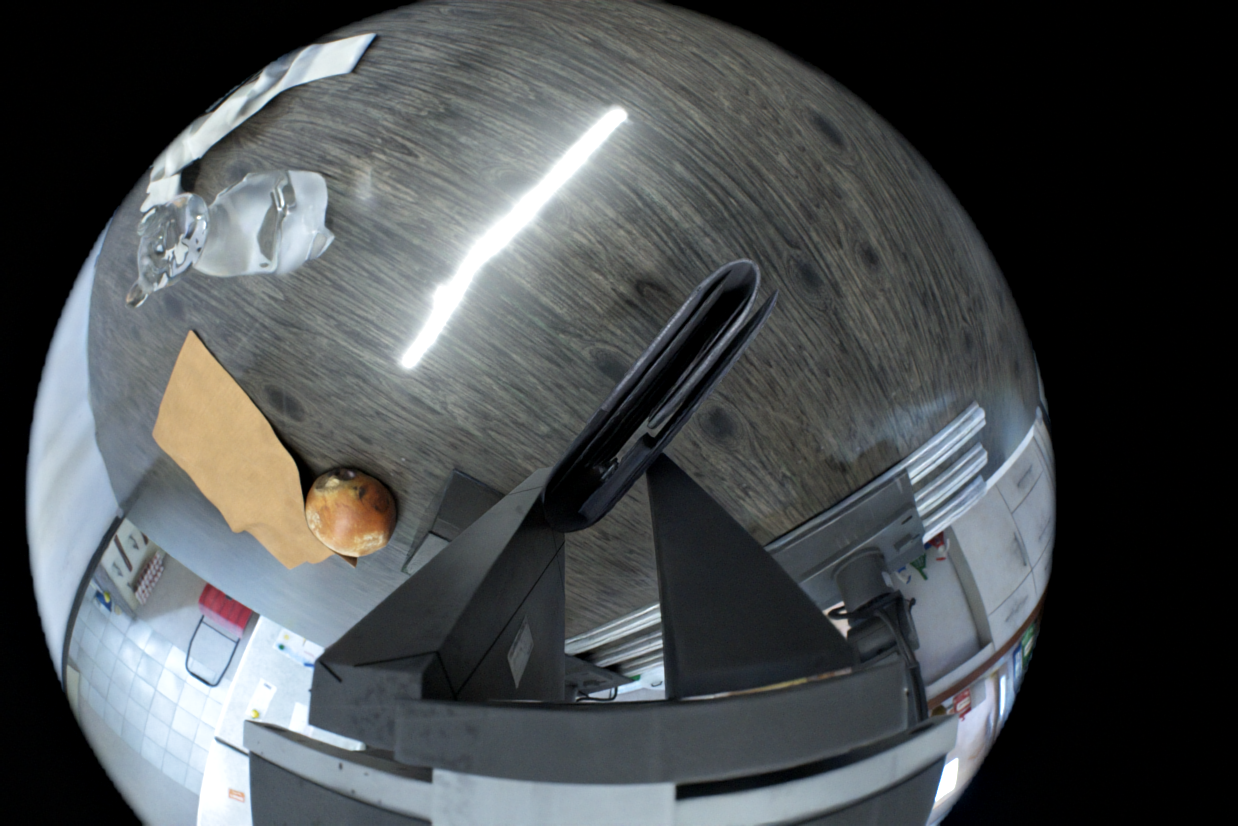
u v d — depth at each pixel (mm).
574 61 115
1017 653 470
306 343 267
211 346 266
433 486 371
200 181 143
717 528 63
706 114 130
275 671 1230
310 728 1201
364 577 519
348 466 363
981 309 136
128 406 322
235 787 841
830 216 155
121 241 144
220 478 383
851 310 197
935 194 87
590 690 681
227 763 879
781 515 347
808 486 317
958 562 976
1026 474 587
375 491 357
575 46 105
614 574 442
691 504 75
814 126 109
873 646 248
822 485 313
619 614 509
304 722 1199
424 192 186
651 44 95
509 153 167
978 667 603
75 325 169
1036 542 457
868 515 297
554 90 133
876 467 287
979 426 199
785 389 254
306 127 138
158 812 629
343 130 146
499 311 244
